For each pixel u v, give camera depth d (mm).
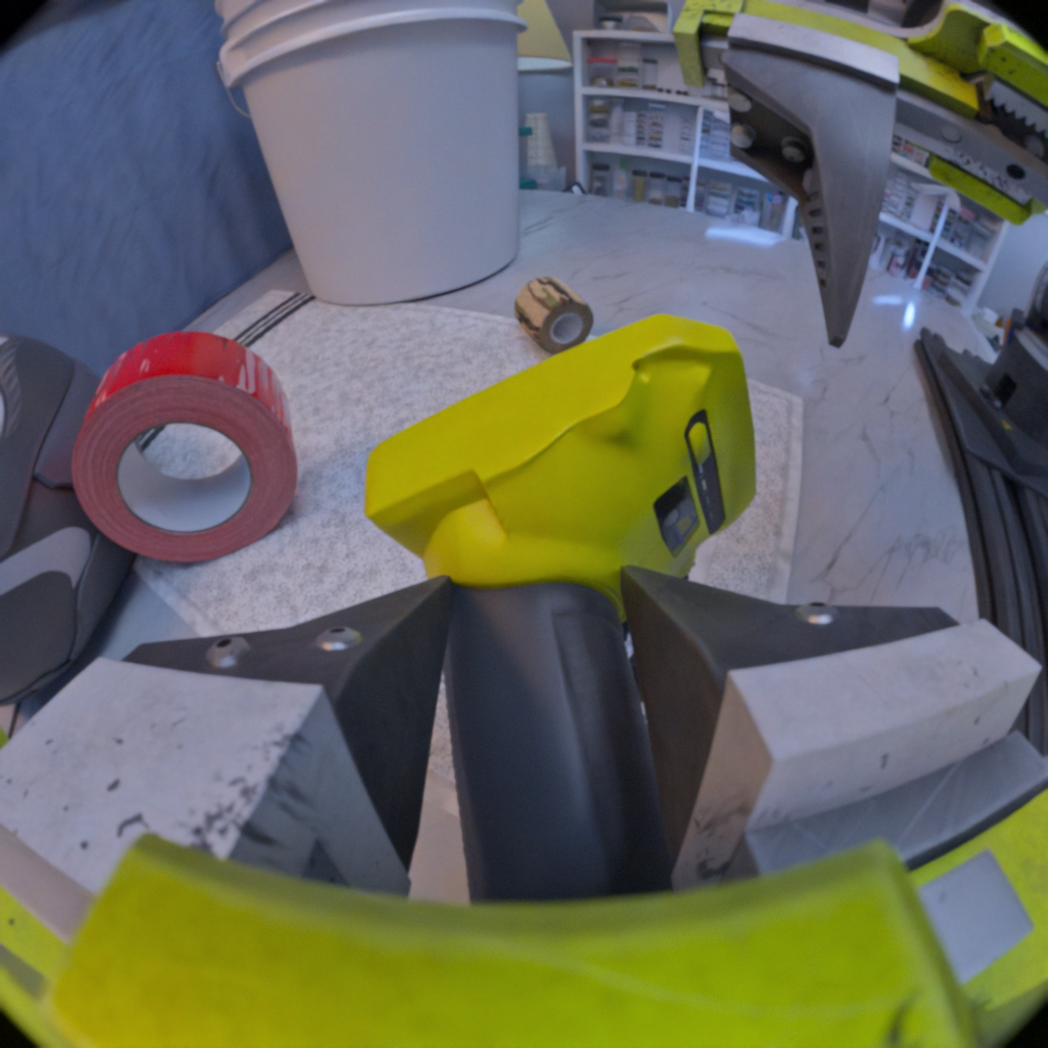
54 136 181
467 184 341
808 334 370
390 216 338
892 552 230
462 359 348
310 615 228
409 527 101
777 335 367
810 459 276
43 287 269
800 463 269
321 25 178
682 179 931
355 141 273
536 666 85
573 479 86
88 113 199
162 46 215
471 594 99
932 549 228
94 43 138
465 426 97
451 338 368
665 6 557
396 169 302
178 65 255
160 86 255
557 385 90
